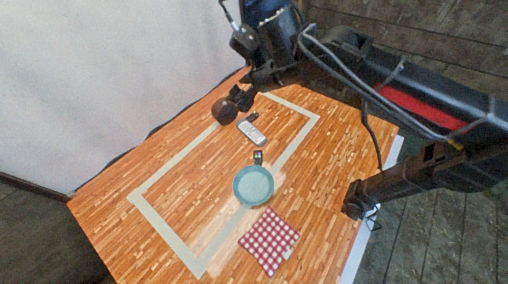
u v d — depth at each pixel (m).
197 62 0.799
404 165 0.341
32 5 0.401
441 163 0.262
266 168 0.672
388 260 1.197
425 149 0.310
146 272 0.495
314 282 0.472
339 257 0.502
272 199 0.603
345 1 1.445
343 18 1.532
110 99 0.603
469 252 1.210
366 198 0.436
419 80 0.217
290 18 0.257
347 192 0.497
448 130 0.228
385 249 1.234
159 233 0.552
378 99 0.250
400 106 0.240
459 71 1.314
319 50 0.243
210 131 0.786
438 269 1.161
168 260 0.510
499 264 1.164
